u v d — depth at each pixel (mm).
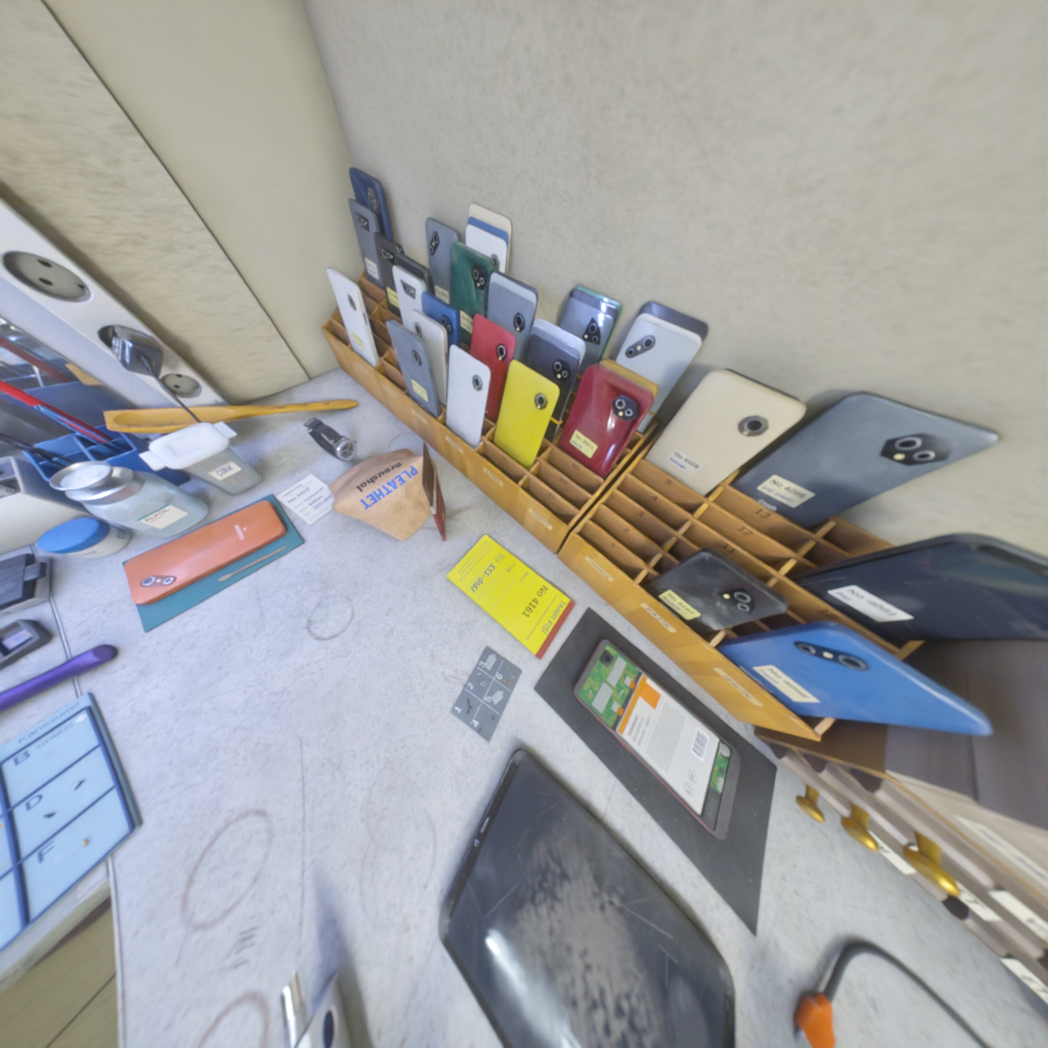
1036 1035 255
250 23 367
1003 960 250
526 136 281
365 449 505
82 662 309
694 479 309
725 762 298
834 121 180
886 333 205
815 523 278
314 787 278
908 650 249
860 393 220
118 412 418
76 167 340
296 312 522
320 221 478
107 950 698
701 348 276
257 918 244
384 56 341
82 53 326
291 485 455
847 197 188
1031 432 198
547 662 342
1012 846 197
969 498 227
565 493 375
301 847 260
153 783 279
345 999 229
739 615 249
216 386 501
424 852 261
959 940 269
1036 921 209
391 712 308
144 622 342
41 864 257
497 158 309
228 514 419
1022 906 210
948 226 176
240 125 390
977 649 235
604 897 249
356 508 379
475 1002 230
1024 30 151
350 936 240
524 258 349
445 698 317
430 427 460
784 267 216
